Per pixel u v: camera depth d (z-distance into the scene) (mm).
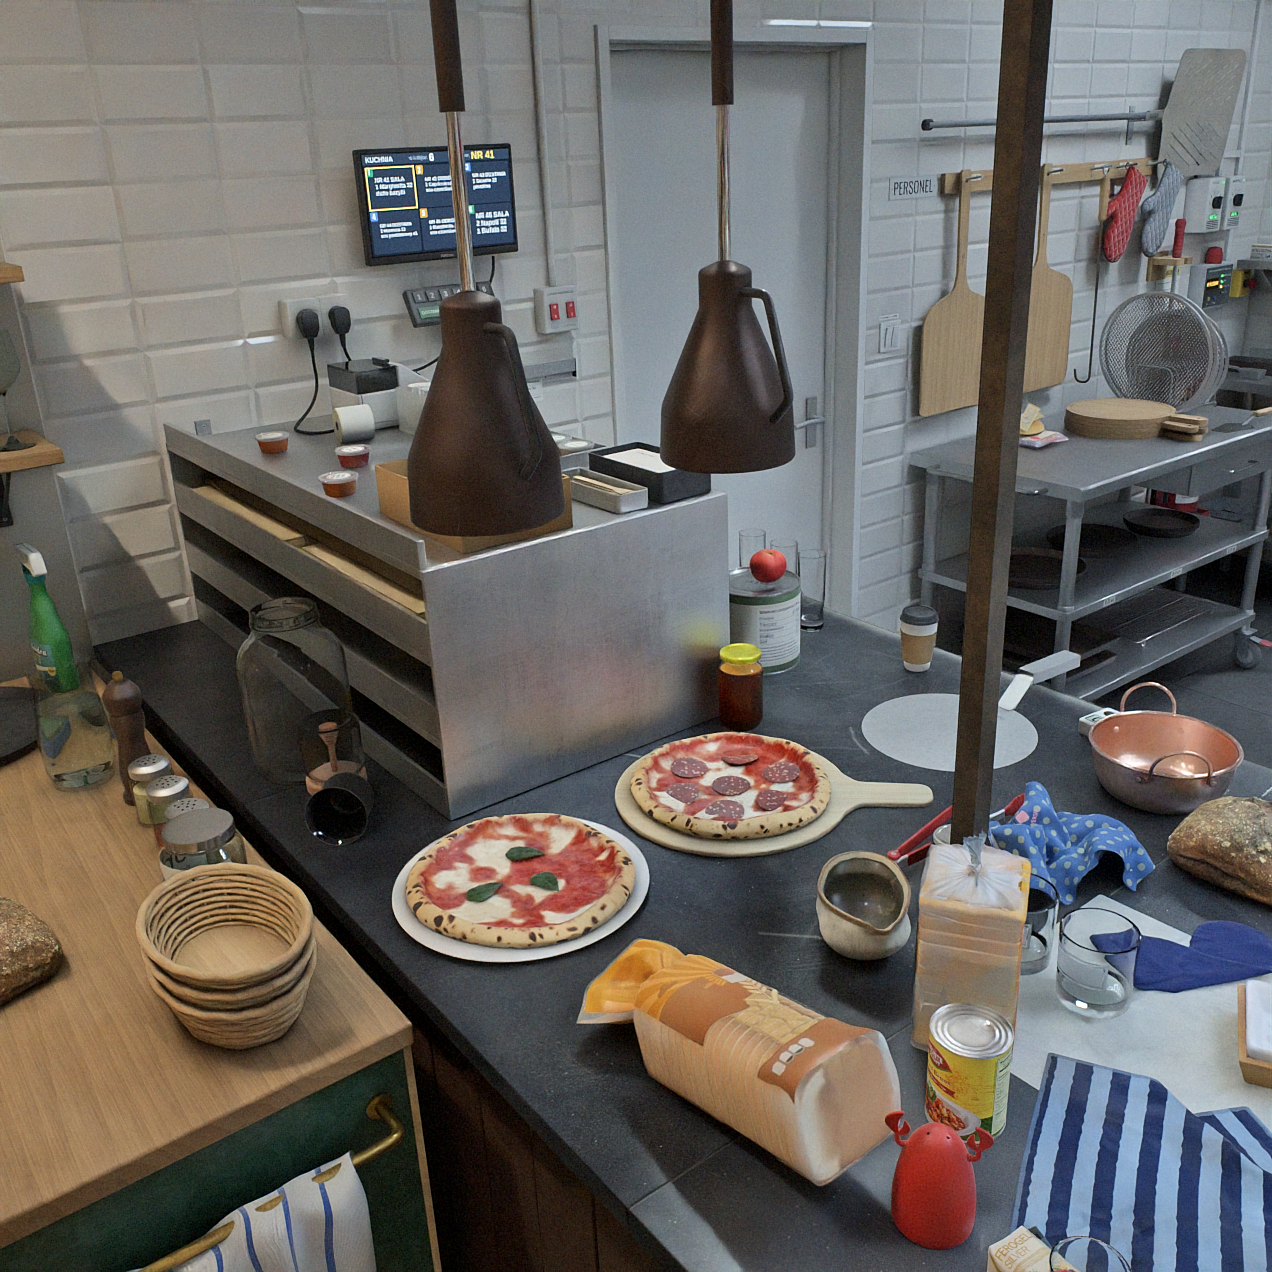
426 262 2617
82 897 1616
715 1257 1033
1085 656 3740
